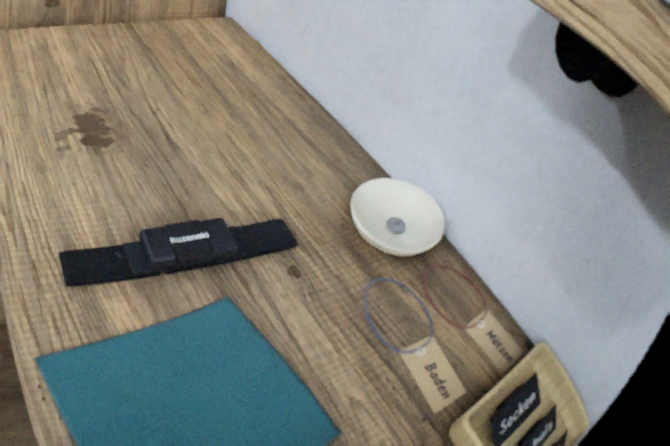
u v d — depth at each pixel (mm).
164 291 343
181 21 754
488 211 353
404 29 462
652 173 172
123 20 772
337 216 420
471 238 369
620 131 217
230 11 811
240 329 312
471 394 230
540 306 268
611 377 111
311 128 540
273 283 353
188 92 586
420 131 444
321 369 279
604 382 120
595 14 148
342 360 286
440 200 414
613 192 215
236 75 629
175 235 367
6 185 425
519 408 185
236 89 600
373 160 494
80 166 459
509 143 336
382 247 361
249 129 532
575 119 266
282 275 360
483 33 365
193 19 764
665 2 142
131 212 413
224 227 377
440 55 417
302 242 392
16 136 486
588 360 173
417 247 368
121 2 758
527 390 196
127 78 601
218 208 425
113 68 619
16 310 312
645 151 185
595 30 148
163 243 359
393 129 482
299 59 642
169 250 353
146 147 492
